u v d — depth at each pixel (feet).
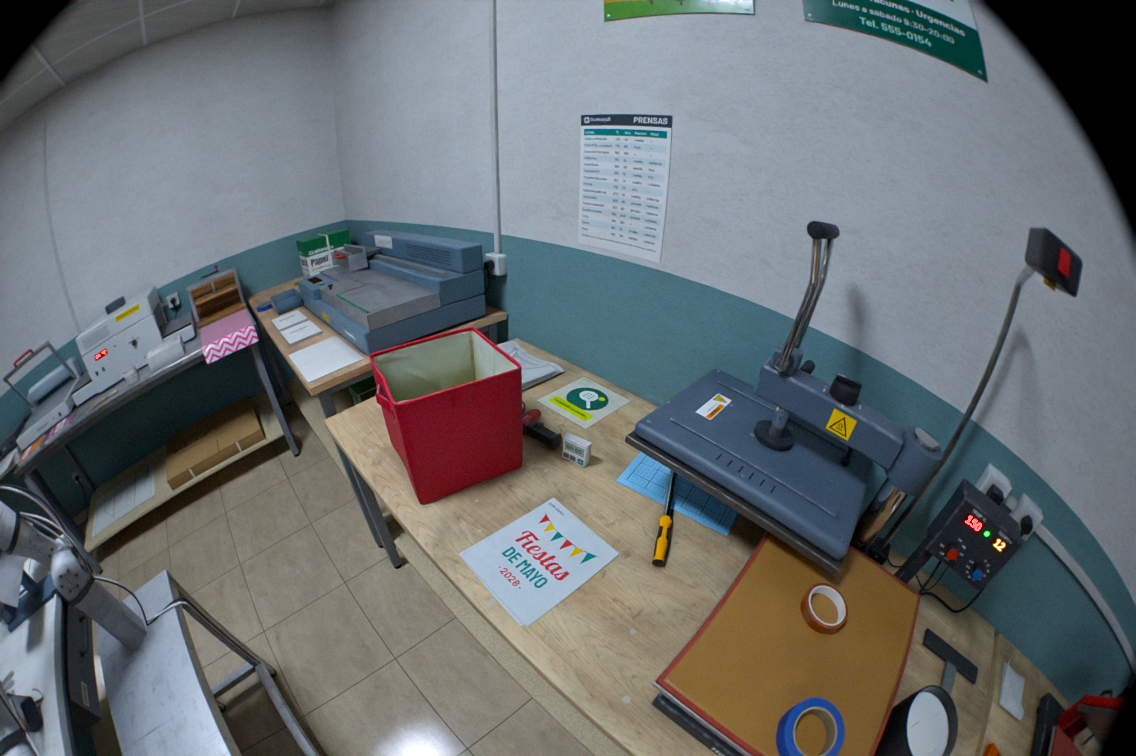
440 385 3.490
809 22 1.022
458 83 3.573
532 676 3.884
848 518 1.899
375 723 3.862
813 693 1.449
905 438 1.644
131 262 4.716
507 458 3.193
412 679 4.341
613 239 3.456
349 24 4.053
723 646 1.730
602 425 3.789
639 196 3.005
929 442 1.531
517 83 3.083
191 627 4.451
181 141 4.091
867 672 1.452
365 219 7.046
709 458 2.321
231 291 6.613
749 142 2.050
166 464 6.075
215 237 5.895
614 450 3.513
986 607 1.708
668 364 3.723
